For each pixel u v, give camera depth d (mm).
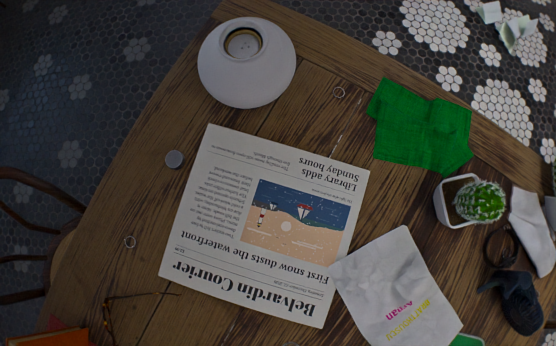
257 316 554
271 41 482
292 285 556
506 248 563
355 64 626
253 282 557
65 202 785
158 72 1445
